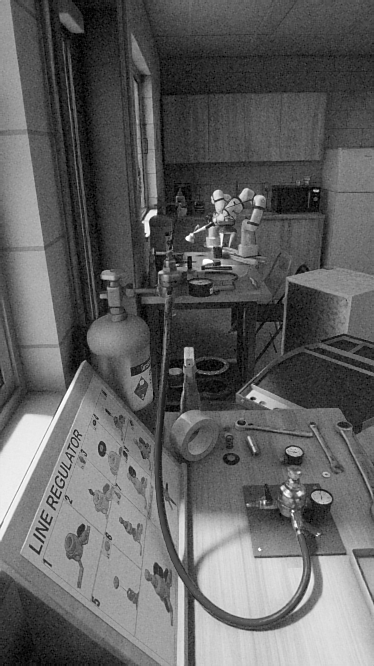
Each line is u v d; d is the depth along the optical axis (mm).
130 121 1923
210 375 2692
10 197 759
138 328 903
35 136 756
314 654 605
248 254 3419
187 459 987
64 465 621
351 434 1068
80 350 986
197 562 756
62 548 526
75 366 995
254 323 2271
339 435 1085
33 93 747
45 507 541
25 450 729
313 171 5147
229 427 1115
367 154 4449
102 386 860
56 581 488
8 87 690
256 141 4710
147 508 746
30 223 777
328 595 689
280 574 729
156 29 3584
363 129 4961
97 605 520
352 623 644
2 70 680
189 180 5184
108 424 795
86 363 858
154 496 790
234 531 817
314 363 1830
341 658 598
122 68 1843
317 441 1066
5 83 687
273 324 4166
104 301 2101
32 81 742
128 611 560
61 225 908
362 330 2412
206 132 4672
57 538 528
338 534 795
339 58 4672
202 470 980
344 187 4581
